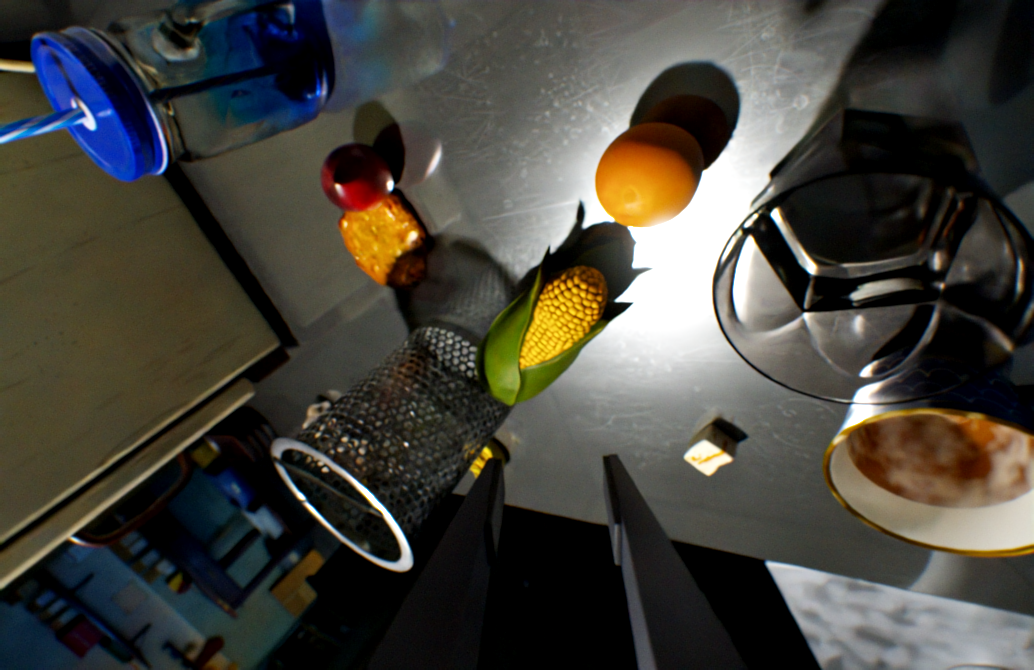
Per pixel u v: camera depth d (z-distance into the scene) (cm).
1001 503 21.7
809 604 61.0
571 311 28.3
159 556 420.3
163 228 50.1
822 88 20.7
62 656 369.7
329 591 214.8
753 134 23.0
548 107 27.4
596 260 30.2
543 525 216.8
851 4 18.9
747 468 34.6
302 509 451.1
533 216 32.0
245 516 475.4
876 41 19.1
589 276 28.4
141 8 40.5
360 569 220.0
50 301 43.2
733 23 21.1
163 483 426.0
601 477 44.1
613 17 23.3
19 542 41.0
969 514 22.5
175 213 51.1
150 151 25.9
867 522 23.6
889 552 32.4
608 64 24.5
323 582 221.1
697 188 22.6
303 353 61.6
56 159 44.1
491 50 27.2
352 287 47.6
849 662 63.3
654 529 12.4
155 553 398.3
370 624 188.9
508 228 33.6
